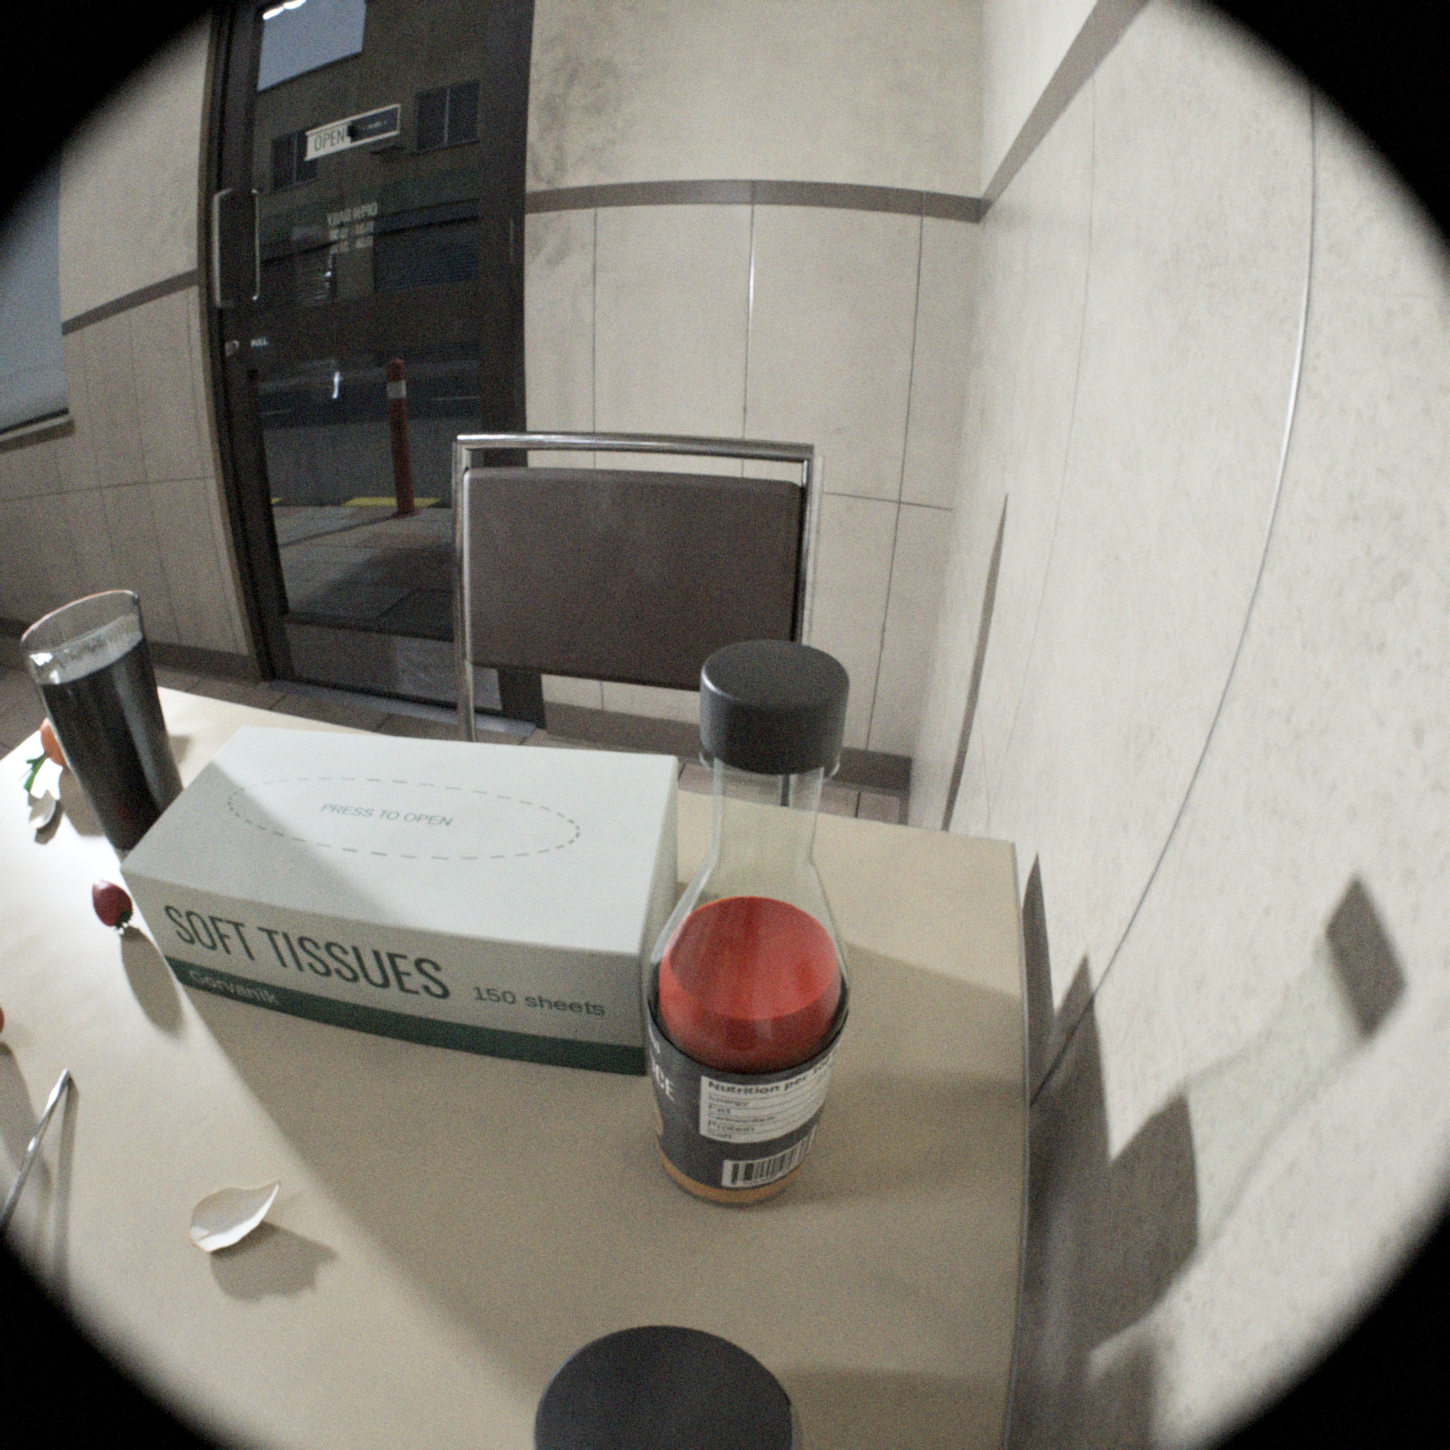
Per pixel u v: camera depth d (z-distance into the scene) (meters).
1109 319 0.331
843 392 1.314
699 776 1.757
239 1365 0.149
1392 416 0.104
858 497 1.410
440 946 0.247
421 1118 0.252
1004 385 0.750
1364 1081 0.092
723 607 0.752
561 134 1.148
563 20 1.007
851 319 1.241
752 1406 0.107
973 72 0.932
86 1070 0.233
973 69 0.929
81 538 1.979
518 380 1.467
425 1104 0.258
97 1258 0.163
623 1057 0.272
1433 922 0.085
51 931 0.296
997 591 0.702
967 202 1.074
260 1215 0.198
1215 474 0.206
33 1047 0.233
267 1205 0.202
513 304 1.382
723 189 1.160
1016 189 0.649
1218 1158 0.135
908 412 1.304
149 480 1.783
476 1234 0.214
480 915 0.252
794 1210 0.230
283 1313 0.172
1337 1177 0.089
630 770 0.329
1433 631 0.095
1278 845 0.149
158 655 2.134
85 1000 0.265
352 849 0.276
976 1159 0.244
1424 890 0.090
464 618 0.819
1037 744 0.450
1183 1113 0.162
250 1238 0.193
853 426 1.343
